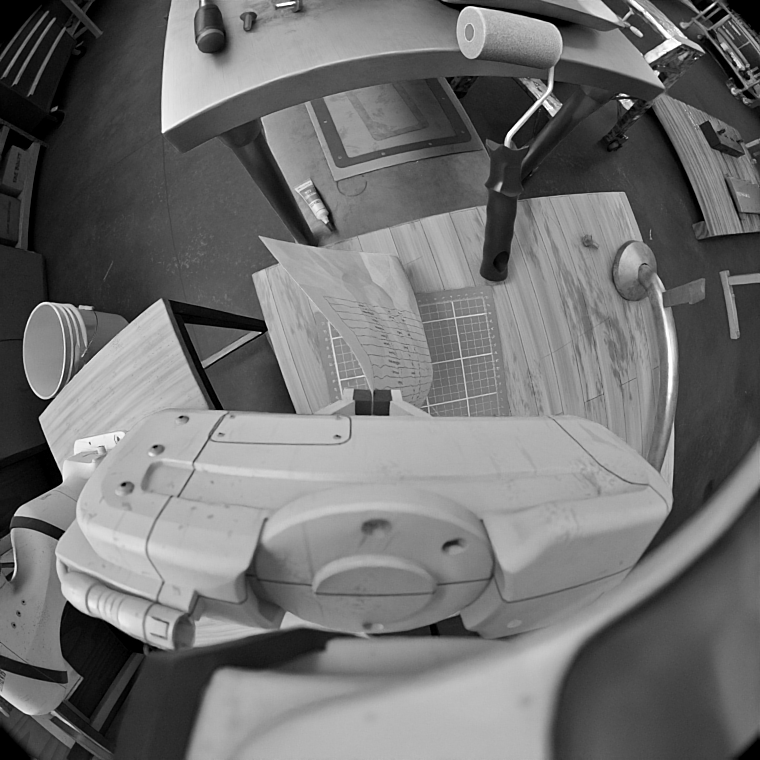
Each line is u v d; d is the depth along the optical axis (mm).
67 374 606
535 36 120
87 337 675
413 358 259
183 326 385
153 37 668
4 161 452
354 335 177
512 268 365
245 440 98
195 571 54
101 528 53
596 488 82
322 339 363
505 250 310
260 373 976
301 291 357
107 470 72
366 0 145
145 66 718
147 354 355
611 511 57
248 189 891
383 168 661
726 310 1043
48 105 514
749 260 1016
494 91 869
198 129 178
